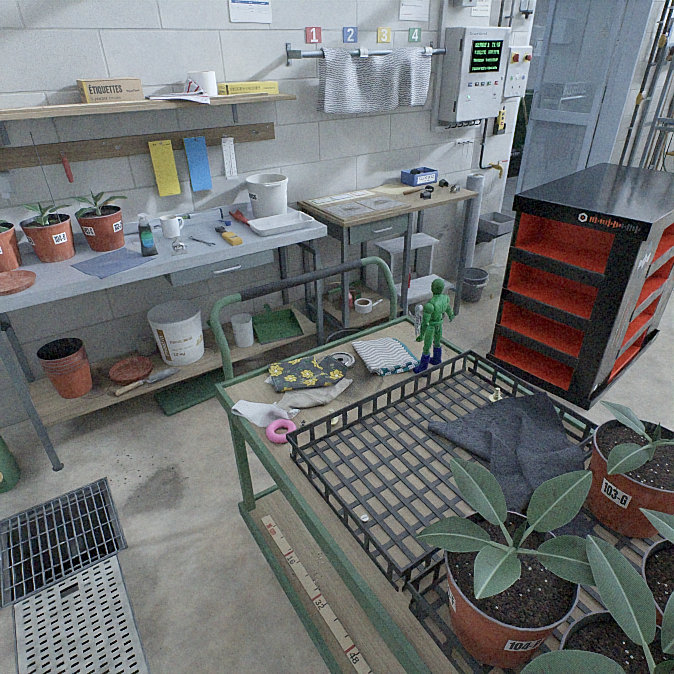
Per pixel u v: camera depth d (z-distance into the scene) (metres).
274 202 2.383
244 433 1.182
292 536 1.475
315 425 1.097
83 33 1.865
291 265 2.896
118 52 1.954
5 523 1.892
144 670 1.428
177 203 2.352
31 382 2.272
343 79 2.392
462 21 2.823
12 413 2.346
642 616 0.559
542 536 0.744
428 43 2.758
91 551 2.025
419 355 1.441
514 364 2.658
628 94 4.087
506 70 3.060
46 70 1.851
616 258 2.044
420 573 0.774
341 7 2.386
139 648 1.481
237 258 2.133
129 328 2.494
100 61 1.934
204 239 2.190
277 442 1.120
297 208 2.746
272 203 2.382
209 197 2.429
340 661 1.174
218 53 2.164
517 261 2.395
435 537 0.694
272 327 2.681
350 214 2.444
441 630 0.711
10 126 1.864
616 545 0.888
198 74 2.036
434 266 3.641
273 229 2.210
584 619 0.623
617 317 2.148
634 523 0.873
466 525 0.698
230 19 2.131
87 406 2.115
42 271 1.894
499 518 0.690
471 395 1.275
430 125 3.023
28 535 1.831
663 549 0.725
